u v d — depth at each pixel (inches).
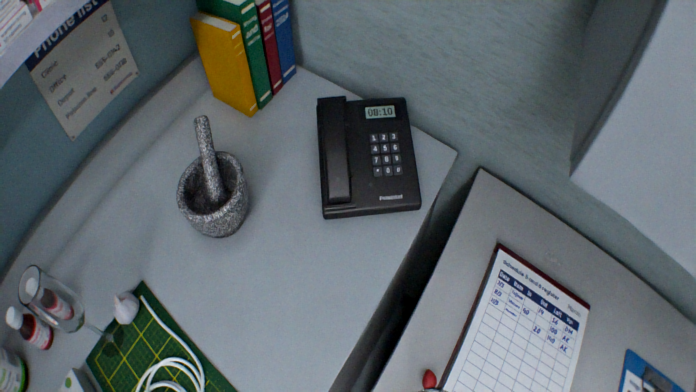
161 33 24.60
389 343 53.64
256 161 26.60
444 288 21.38
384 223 23.80
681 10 4.49
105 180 24.40
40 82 16.49
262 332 20.02
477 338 19.01
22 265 18.62
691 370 16.35
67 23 16.67
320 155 24.47
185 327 19.98
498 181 25.60
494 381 17.67
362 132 25.00
